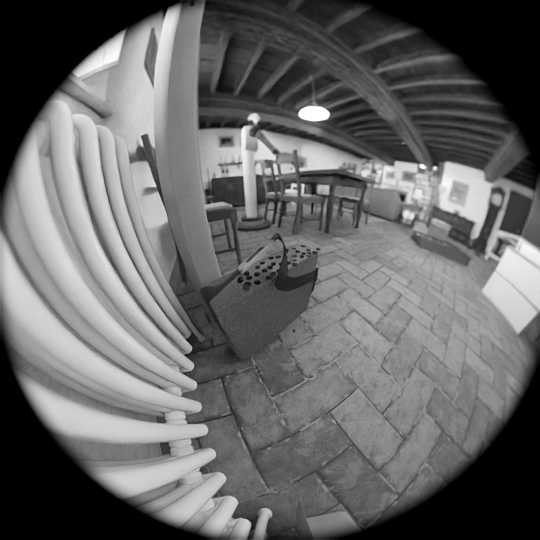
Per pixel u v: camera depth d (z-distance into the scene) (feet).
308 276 1.630
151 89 0.826
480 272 2.473
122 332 0.365
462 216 5.568
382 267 3.130
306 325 1.885
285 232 5.386
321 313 2.051
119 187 0.461
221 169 10.776
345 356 1.415
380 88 2.073
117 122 0.506
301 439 0.682
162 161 0.648
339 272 2.996
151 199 1.835
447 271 2.785
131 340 0.403
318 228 5.915
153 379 0.538
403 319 1.720
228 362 1.405
